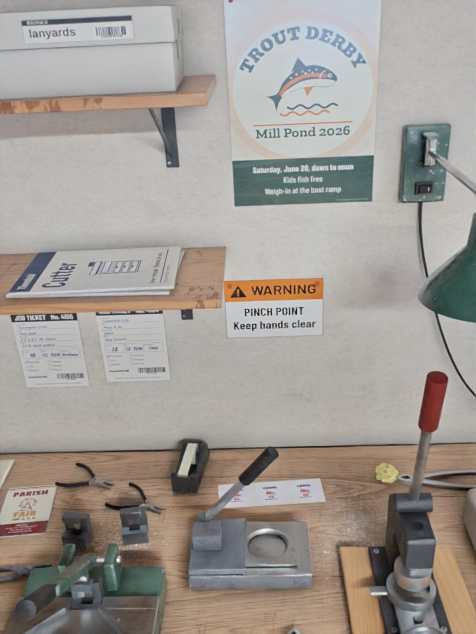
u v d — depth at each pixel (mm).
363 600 1125
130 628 1042
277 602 1157
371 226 1319
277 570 1165
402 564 1087
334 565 1227
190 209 1311
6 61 957
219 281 1174
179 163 1268
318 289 1384
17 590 1207
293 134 1237
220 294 1122
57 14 926
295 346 1451
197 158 1263
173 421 1552
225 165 1268
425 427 935
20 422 1563
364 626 1079
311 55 1172
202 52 1175
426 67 1179
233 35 1160
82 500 1421
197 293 1129
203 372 1487
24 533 1335
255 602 1159
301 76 1189
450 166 1068
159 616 1095
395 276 1368
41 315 1427
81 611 1075
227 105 1217
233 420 1547
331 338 1439
